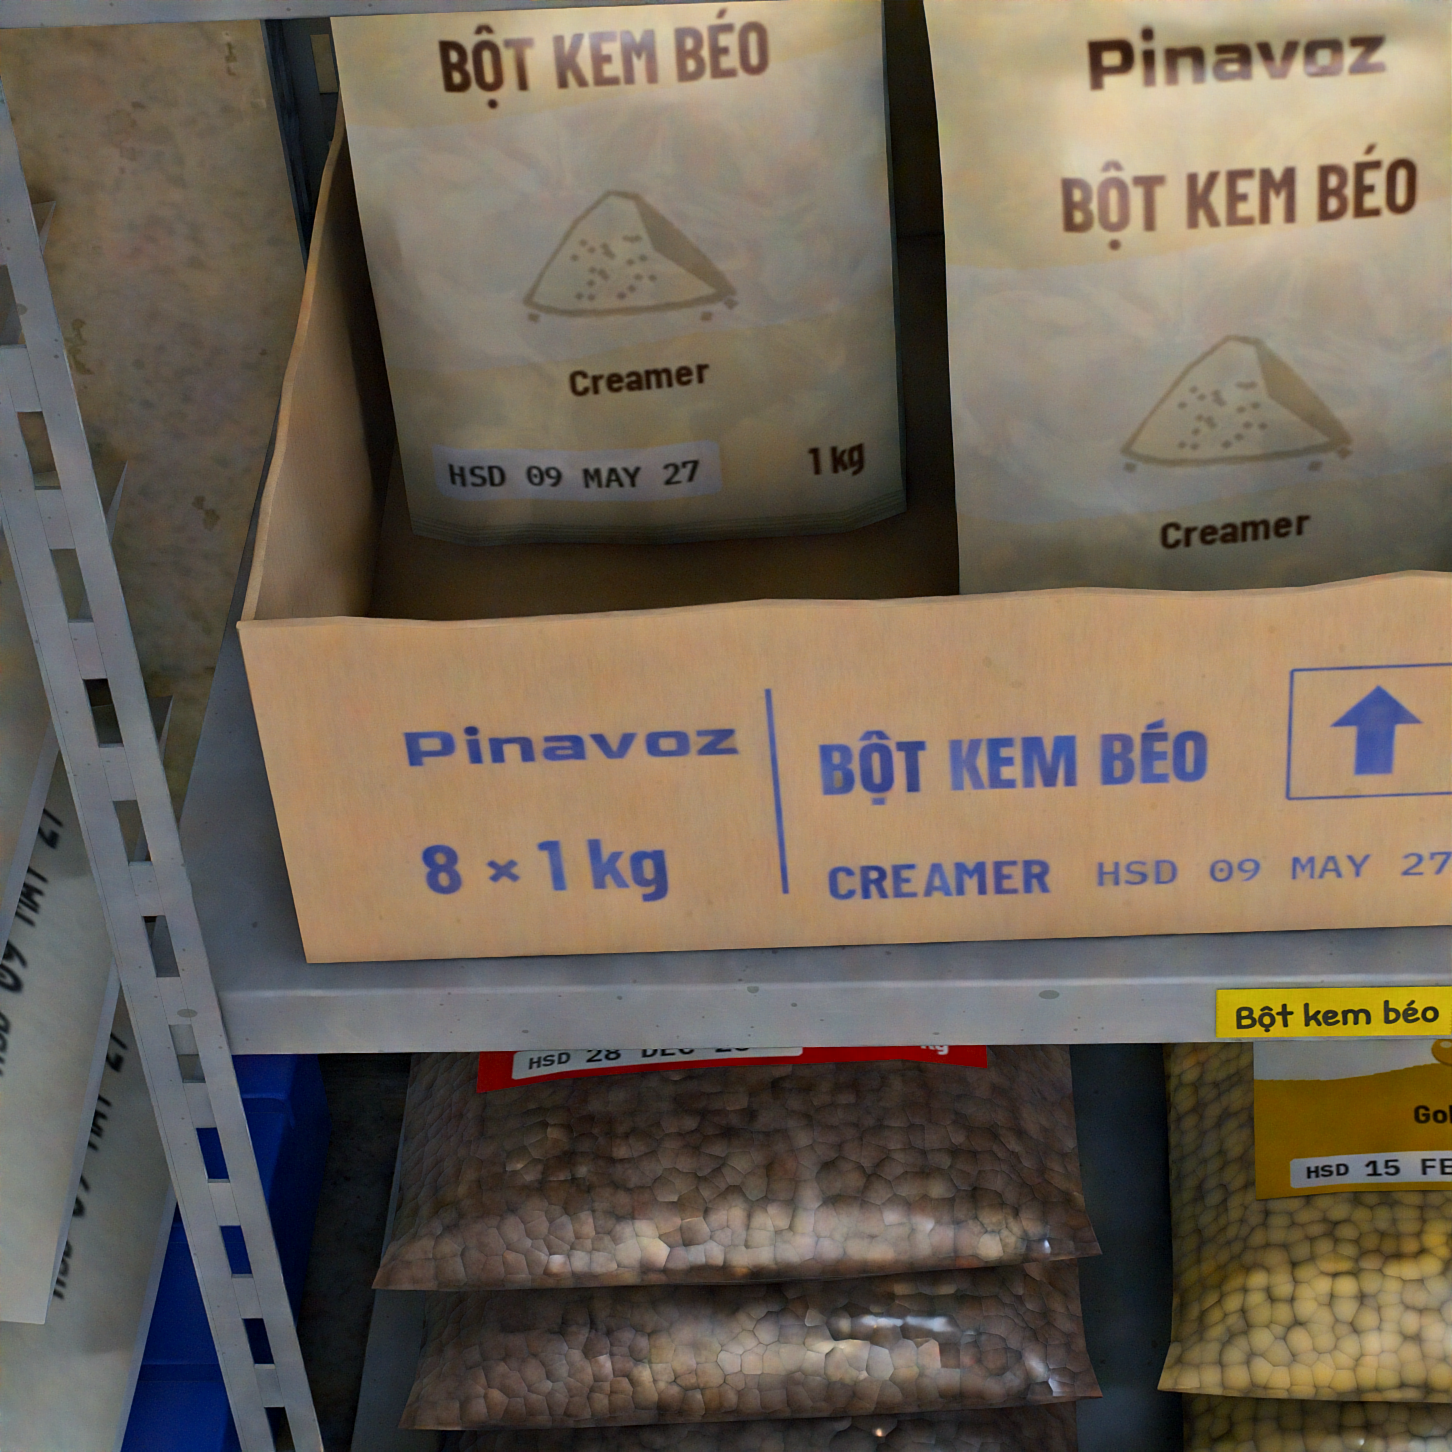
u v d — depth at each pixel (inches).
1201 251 45.26
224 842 49.98
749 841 46.43
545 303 50.69
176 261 62.71
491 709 45.07
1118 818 46.01
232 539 66.68
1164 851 46.37
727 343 51.14
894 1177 53.84
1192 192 44.86
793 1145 54.10
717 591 52.81
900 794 45.84
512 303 50.72
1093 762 45.41
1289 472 47.54
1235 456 47.38
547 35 48.17
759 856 46.59
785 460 52.41
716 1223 53.89
